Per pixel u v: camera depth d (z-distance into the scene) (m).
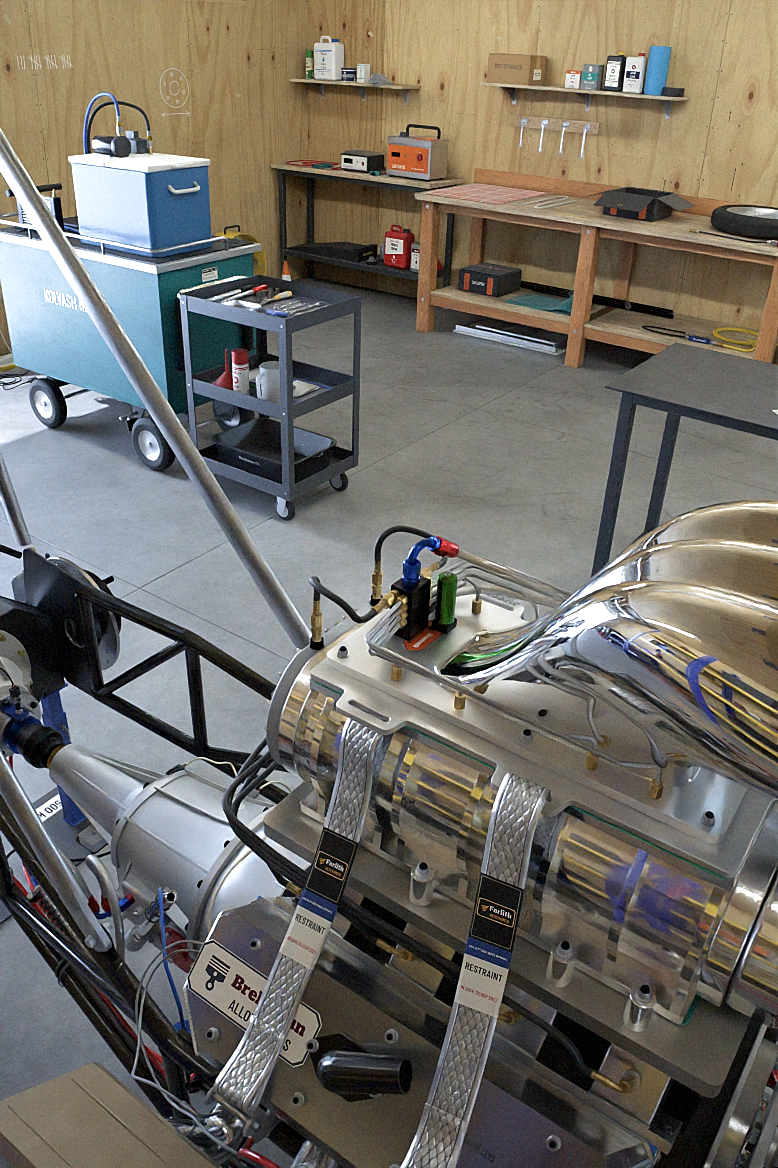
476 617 1.099
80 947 1.512
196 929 1.409
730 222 4.927
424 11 6.009
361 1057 0.874
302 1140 1.109
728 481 4.310
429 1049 0.897
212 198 6.386
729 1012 0.892
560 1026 1.017
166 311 3.732
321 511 3.884
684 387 2.688
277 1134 1.117
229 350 4.110
